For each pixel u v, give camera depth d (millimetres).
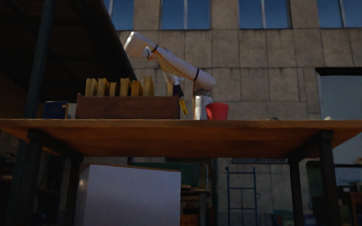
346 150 11316
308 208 7083
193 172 4690
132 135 1549
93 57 4918
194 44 8486
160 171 2748
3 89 5348
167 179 2753
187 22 8902
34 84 2663
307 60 8187
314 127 1379
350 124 1375
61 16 3949
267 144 1666
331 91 8260
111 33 4029
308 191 7194
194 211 9702
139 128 1435
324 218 4075
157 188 2696
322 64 8132
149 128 1432
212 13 8756
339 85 8299
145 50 1727
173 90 1535
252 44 8404
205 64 8290
